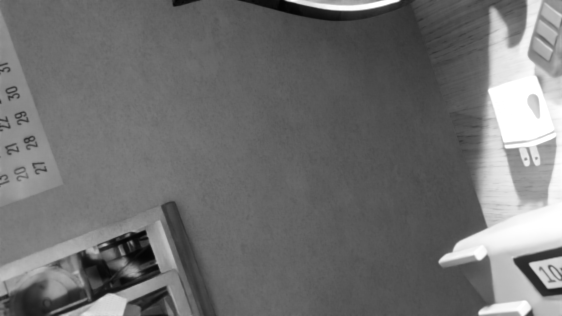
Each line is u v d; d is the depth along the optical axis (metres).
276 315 1.761
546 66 0.557
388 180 1.875
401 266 1.868
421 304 1.877
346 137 1.850
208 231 1.728
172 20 1.741
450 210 1.921
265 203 1.774
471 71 0.664
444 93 0.712
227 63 1.773
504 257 0.578
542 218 0.539
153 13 1.729
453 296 1.905
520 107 0.582
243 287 1.743
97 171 1.664
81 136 1.659
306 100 1.826
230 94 1.769
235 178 1.757
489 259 0.597
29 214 1.614
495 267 0.597
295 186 1.800
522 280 0.577
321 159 1.825
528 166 0.636
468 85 0.674
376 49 1.893
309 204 1.807
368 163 1.862
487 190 0.701
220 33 1.773
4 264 1.591
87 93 1.670
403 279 1.867
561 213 0.518
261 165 1.779
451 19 0.665
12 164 1.609
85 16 1.682
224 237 1.738
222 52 1.771
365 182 1.856
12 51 1.627
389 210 1.870
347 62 1.866
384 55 1.899
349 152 1.849
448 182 1.926
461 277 1.916
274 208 1.780
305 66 1.832
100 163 1.667
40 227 1.618
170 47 1.735
